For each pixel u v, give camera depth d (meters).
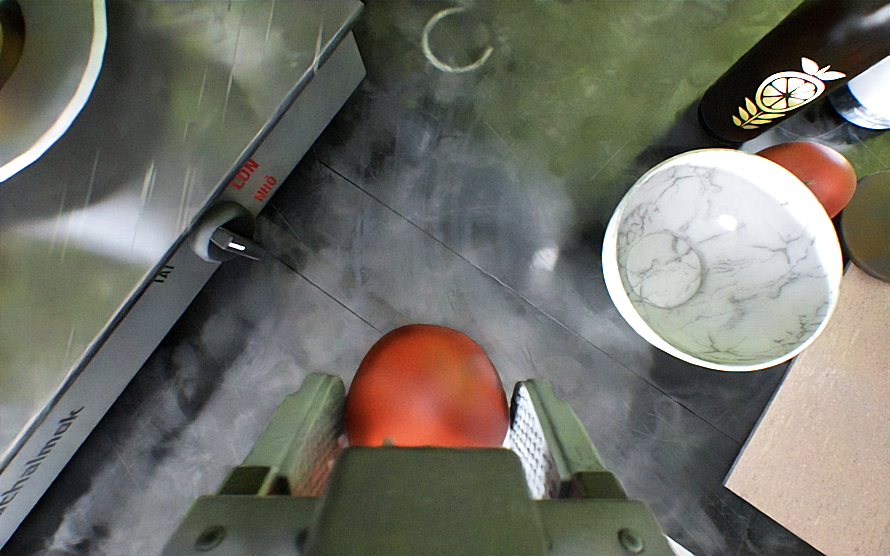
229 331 0.268
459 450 0.058
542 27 0.294
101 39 0.208
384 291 0.269
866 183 0.256
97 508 0.254
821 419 0.248
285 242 0.276
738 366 0.194
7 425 0.182
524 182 0.278
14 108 0.203
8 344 0.188
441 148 0.283
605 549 0.065
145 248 0.193
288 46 0.206
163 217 0.195
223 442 0.258
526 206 0.275
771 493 0.242
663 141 0.279
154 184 0.197
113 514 0.253
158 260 0.192
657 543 0.067
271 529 0.066
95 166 0.200
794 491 0.242
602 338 0.261
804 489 0.242
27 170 0.200
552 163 0.279
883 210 0.251
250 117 0.201
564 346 0.261
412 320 0.266
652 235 0.267
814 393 0.250
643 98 0.284
